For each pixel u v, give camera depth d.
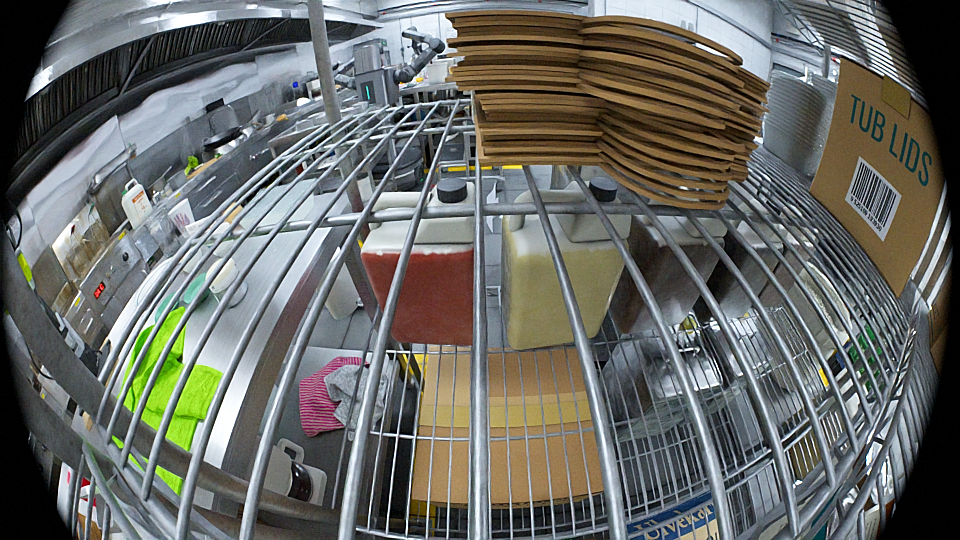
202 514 0.085
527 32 0.116
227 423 0.198
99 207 0.625
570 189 0.401
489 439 0.384
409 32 1.793
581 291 0.400
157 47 0.734
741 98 0.106
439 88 2.202
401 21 5.304
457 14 0.107
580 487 0.409
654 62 0.079
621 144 0.127
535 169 2.572
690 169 0.106
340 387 0.779
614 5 2.271
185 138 1.528
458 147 2.322
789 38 1.329
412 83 2.566
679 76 0.079
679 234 0.365
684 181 0.110
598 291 0.404
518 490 0.421
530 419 0.527
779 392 0.507
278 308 0.329
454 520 0.686
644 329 0.480
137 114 0.877
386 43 5.529
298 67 3.383
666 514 0.455
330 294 1.220
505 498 0.412
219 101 1.896
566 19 0.107
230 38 1.666
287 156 0.268
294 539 0.176
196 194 1.311
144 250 0.847
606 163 0.155
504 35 0.115
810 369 0.389
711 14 1.948
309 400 0.751
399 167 2.147
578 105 0.136
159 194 0.997
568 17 0.104
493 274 1.535
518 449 0.484
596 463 0.440
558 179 1.111
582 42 0.112
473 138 2.692
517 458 0.470
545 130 0.142
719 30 2.065
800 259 0.090
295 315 0.356
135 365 0.058
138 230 0.788
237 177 1.758
